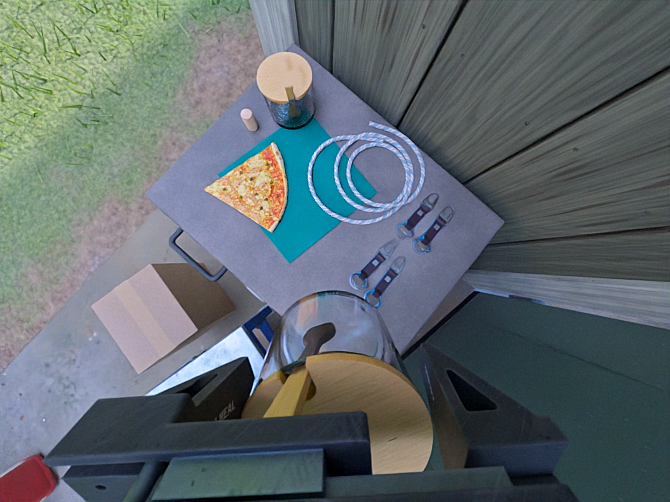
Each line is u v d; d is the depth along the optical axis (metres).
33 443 0.895
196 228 0.462
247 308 0.968
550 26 0.245
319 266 0.466
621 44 0.222
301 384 0.096
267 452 0.060
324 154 0.480
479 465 0.079
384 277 0.466
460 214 0.486
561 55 0.257
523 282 0.666
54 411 0.907
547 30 0.249
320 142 0.481
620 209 0.344
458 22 0.299
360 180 0.479
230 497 0.053
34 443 0.895
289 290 0.460
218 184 0.458
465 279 0.975
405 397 0.108
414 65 0.389
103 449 0.062
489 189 0.498
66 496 0.885
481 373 0.630
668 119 0.239
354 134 0.490
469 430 0.079
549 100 0.298
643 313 0.444
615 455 0.347
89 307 0.942
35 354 0.920
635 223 0.344
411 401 0.109
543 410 0.460
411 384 0.110
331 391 0.106
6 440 0.891
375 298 0.466
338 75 0.540
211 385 0.092
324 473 0.058
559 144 0.331
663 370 0.391
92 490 0.068
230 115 0.482
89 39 1.037
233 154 0.476
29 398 0.907
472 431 0.079
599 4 0.212
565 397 0.452
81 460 0.062
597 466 0.350
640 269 0.399
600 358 0.470
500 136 0.384
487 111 0.366
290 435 0.061
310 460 0.058
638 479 0.314
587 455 0.367
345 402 0.107
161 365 0.937
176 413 0.070
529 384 0.520
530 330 0.643
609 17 0.214
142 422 0.068
